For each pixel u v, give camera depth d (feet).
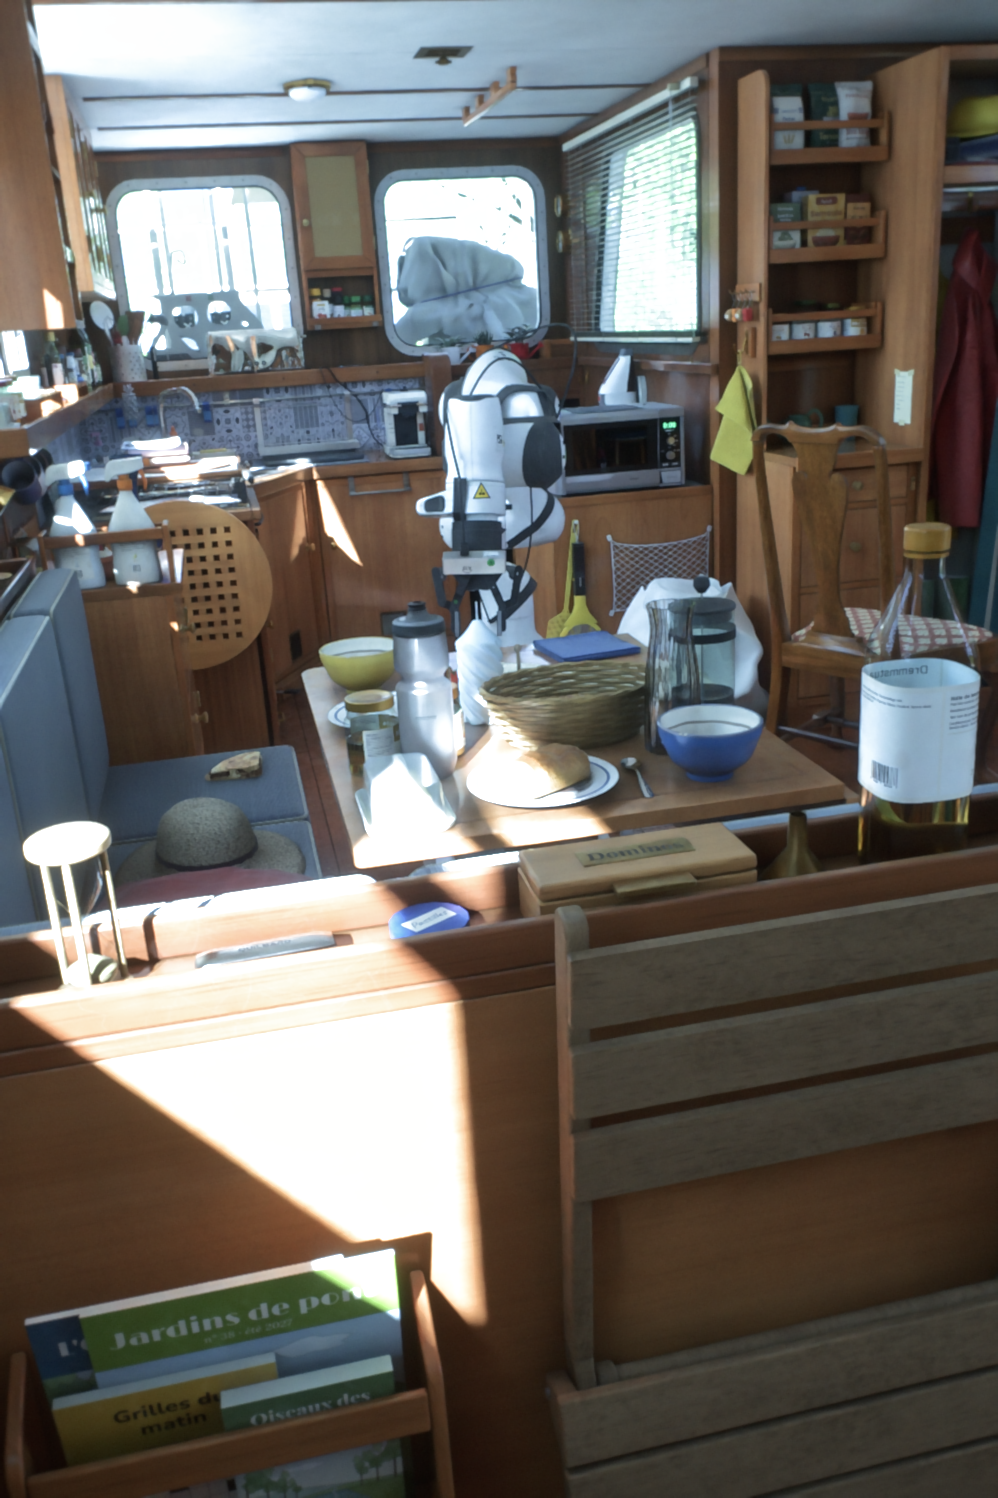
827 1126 3.057
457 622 6.192
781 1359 3.230
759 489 10.738
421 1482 3.376
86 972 2.821
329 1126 2.971
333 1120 2.968
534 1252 3.221
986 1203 3.520
